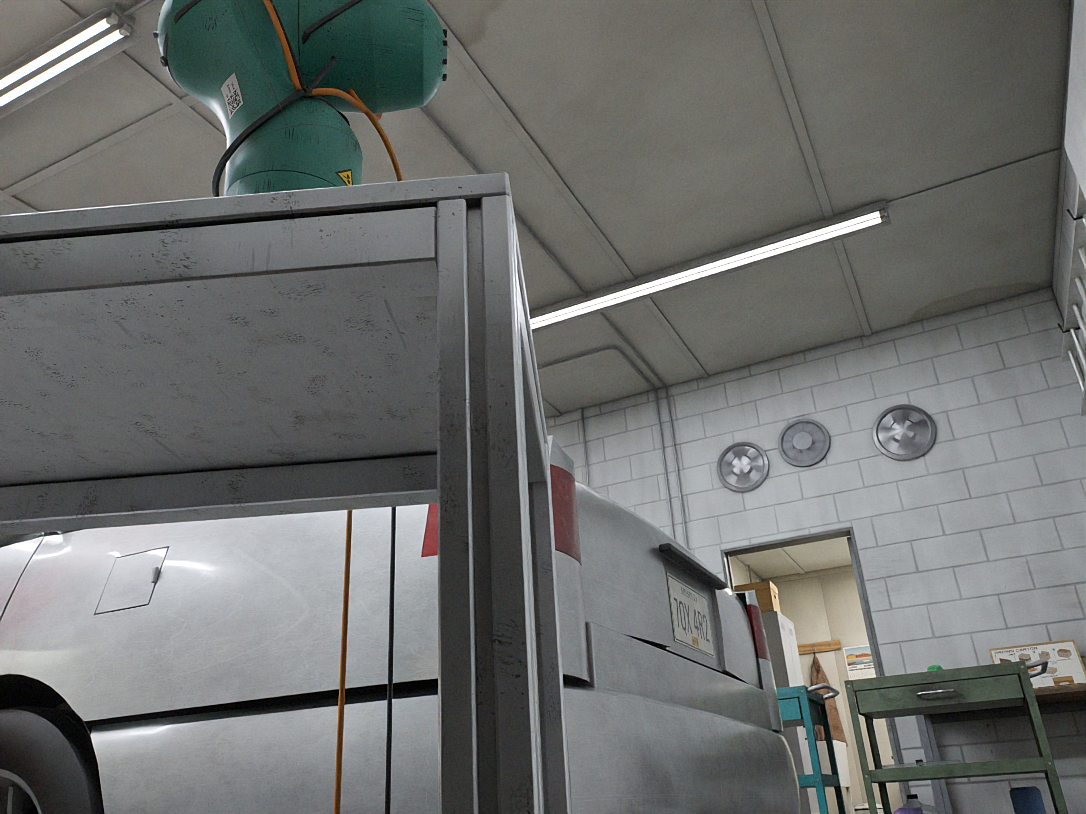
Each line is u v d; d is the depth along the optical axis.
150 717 1.688
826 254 5.256
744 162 4.468
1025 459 5.430
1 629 1.756
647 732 1.465
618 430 6.824
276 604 1.475
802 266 5.359
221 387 0.660
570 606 1.413
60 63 3.593
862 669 8.108
